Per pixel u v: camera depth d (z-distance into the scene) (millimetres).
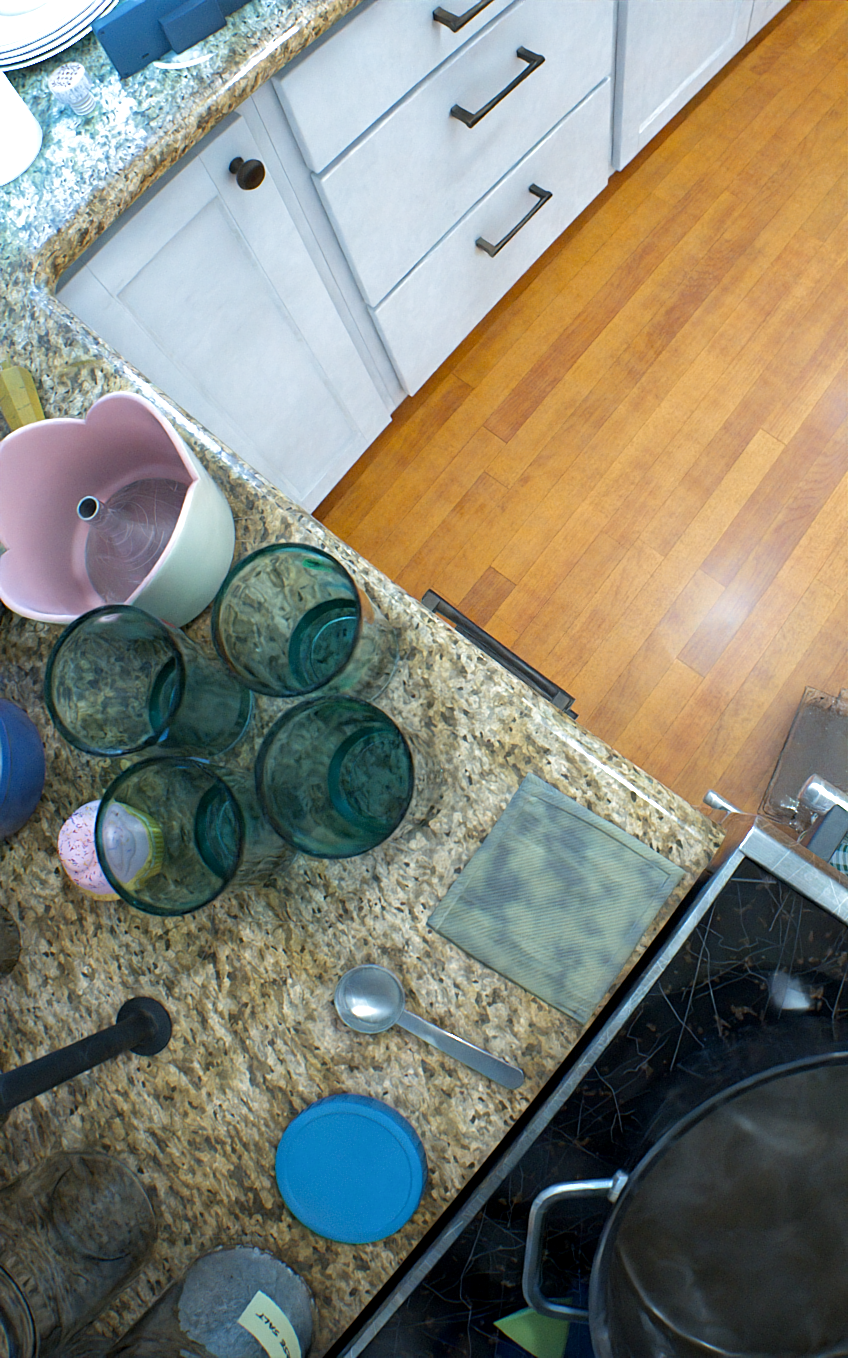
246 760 532
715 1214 429
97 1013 471
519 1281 415
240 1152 450
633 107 1510
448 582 1500
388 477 1557
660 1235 424
